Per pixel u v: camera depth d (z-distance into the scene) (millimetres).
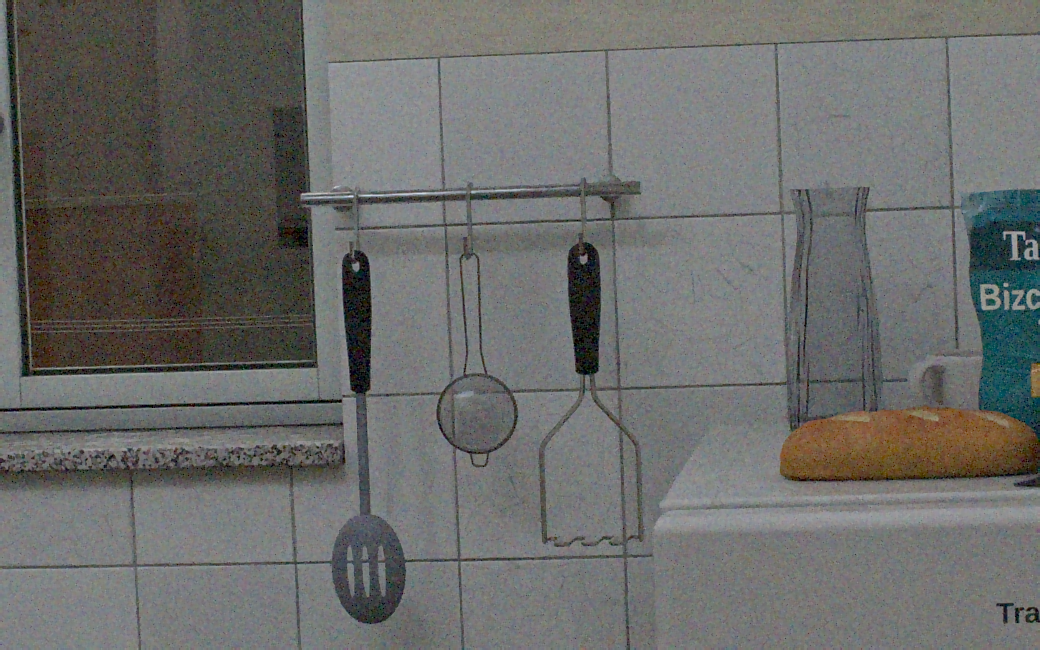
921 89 2567
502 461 2637
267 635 2676
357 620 2594
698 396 2611
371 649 2664
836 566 1963
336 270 2810
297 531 2666
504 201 2621
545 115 2611
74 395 2852
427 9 2618
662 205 2603
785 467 2127
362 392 2575
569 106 2608
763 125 2587
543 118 2612
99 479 2687
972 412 2131
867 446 2103
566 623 2639
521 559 2643
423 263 2634
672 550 1977
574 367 2623
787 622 1970
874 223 2580
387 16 2624
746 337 2601
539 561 2639
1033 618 1948
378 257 2639
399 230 2635
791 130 2584
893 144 2573
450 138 2624
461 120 2621
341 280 2645
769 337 2599
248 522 2671
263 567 2672
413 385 2643
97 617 2696
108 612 2694
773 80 2583
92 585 2694
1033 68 2553
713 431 2510
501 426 2552
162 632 2689
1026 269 2265
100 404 2849
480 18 2613
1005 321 2272
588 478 2628
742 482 2129
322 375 2818
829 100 2578
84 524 2692
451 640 2654
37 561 2700
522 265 2623
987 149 2563
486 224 2626
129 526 2686
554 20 2604
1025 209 2278
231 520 2673
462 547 2647
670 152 2599
